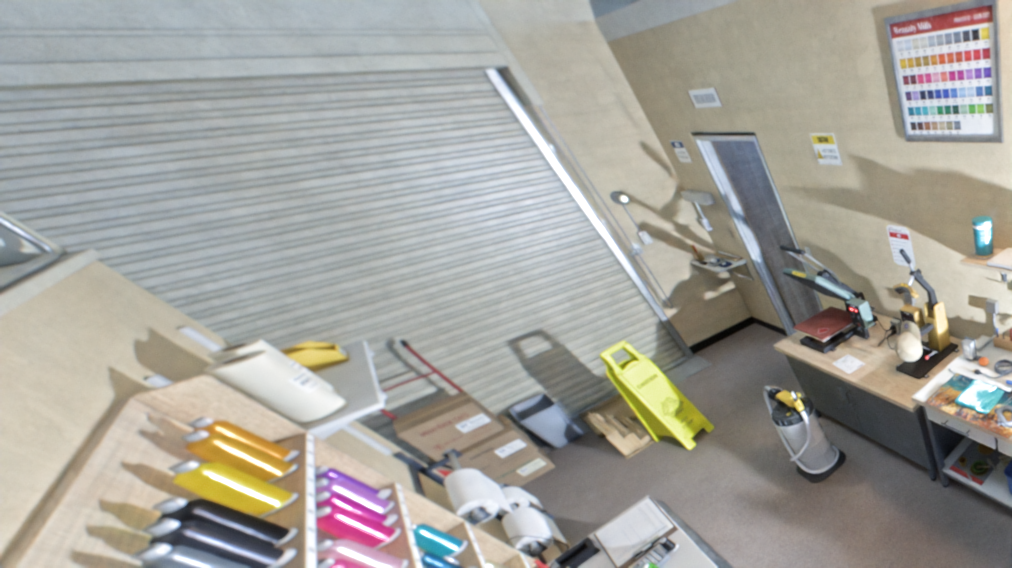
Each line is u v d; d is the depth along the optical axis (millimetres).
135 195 2060
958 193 2190
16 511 592
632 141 3599
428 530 1197
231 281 2320
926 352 2706
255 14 2001
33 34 1667
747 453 3249
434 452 2786
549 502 3008
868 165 2443
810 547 2544
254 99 2222
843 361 2762
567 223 3385
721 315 4695
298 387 1104
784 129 2681
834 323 2923
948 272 2587
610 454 3368
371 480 1171
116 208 2033
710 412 3706
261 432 1008
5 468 623
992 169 1993
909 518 2653
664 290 4149
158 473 784
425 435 2729
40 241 1061
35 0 1656
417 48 2387
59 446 707
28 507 607
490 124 2906
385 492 1164
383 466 1524
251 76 2047
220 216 2242
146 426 846
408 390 2965
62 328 905
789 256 4374
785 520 2717
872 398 2647
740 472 3093
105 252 2042
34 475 645
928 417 2346
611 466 3256
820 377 2951
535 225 3230
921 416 2464
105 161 1988
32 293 894
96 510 652
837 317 2993
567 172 3255
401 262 2775
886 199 2523
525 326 3365
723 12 2390
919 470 2967
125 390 904
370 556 919
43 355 819
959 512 2658
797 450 2824
